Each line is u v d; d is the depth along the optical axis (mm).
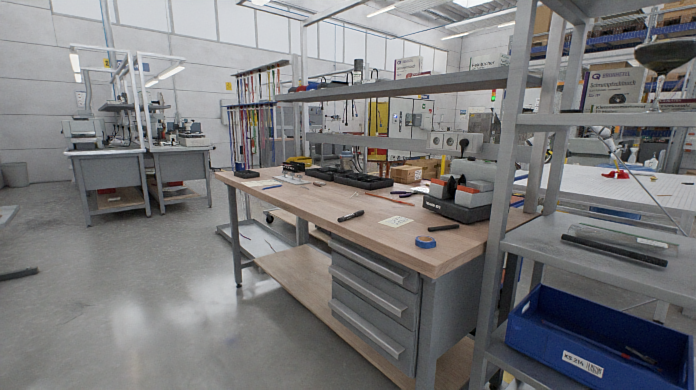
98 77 6170
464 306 1126
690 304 610
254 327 1855
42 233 3320
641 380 754
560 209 3847
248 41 7972
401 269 926
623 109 797
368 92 1522
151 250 2927
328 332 1820
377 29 10643
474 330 1786
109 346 1684
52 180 6012
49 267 2566
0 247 2947
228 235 3067
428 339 912
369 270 1044
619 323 998
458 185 1109
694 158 9075
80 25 5865
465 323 1159
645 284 658
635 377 762
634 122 636
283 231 3482
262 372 1524
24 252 2845
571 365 865
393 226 1056
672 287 642
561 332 1046
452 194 1166
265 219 3899
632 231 982
